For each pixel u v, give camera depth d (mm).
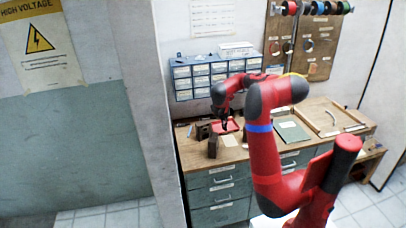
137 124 910
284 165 1488
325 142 1440
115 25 689
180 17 1325
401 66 1637
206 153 1378
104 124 1596
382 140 1934
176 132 1573
